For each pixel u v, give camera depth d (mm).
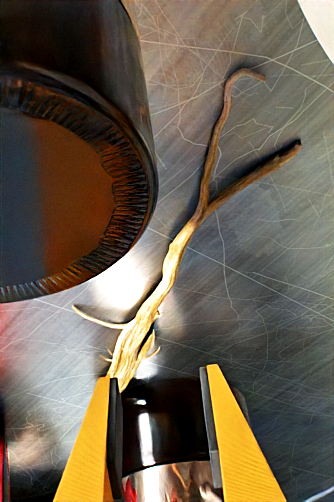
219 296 250
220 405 187
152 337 261
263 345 280
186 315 257
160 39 165
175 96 179
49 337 258
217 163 199
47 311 245
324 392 318
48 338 258
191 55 170
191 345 273
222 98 181
